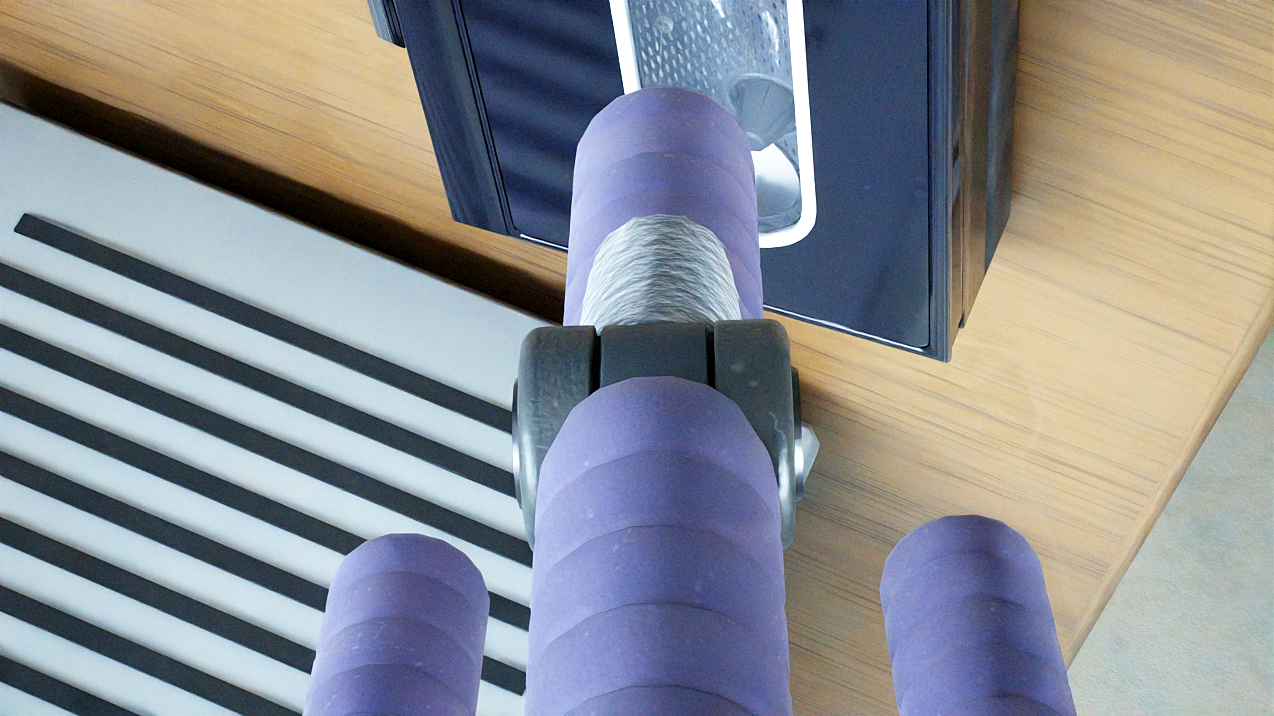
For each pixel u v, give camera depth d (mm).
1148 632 995
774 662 131
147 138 489
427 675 203
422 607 210
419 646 206
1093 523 465
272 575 435
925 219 351
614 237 175
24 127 475
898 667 207
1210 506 1024
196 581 434
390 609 209
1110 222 389
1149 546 1013
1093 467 449
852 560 516
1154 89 360
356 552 218
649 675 126
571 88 360
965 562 210
